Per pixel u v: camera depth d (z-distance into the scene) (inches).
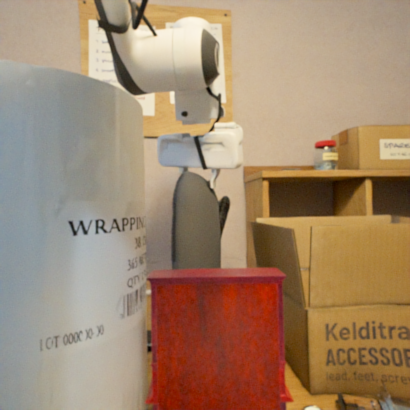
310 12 42.10
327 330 14.90
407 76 43.99
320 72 42.22
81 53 37.36
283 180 37.62
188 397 10.62
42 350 9.81
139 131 13.31
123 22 15.29
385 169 35.23
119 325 11.52
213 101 22.18
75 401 10.26
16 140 9.72
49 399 9.91
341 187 39.63
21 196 9.72
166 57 17.42
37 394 9.79
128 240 12.07
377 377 15.11
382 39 43.50
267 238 19.44
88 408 10.52
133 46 17.29
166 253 38.92
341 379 14.94
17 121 9.73
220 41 39.81
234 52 40.53
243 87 40.64
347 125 42.69
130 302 12.13
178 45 17.22
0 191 9.67
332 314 14.94
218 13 39.85
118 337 11.47
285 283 17.33
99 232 10.88
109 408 11.08
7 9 36.78
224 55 39.90
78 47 37.72
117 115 11.67
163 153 25.18
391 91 43.67
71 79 10.35
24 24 36.95
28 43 36.95
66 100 10.25
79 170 10.44
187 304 10.66
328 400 14.48
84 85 10.61
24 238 9.72
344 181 38.96
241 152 22.69
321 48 42.28
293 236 15.13
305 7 42.00
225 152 22.31
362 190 35.48
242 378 10.63
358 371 15.03
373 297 15.13
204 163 23.37
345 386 14.95
